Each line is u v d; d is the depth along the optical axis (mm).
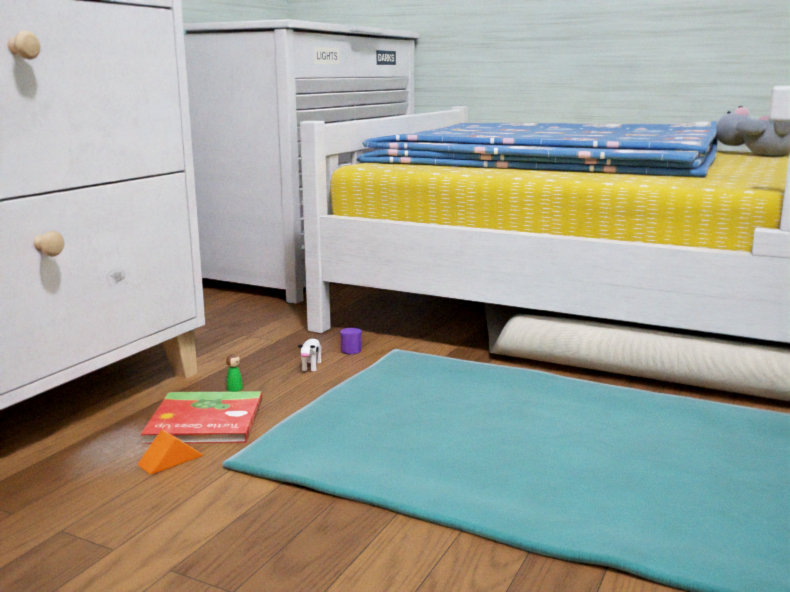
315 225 1535
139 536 898
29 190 1018
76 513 945
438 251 1432
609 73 1972
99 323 1150
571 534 881
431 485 991
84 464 1064
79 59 1064
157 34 1184
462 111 2113
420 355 1439
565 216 1342
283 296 1860
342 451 1085
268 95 1699
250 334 1590
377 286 1510
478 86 2134
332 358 1455
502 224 1400
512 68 2080
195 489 999
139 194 1190
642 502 953
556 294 1350
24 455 1089
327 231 1532
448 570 834
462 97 2162
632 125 1813
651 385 1324
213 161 1811
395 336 1575
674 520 915
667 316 1273
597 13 1950
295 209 1747
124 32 1127
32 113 1009
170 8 1210
